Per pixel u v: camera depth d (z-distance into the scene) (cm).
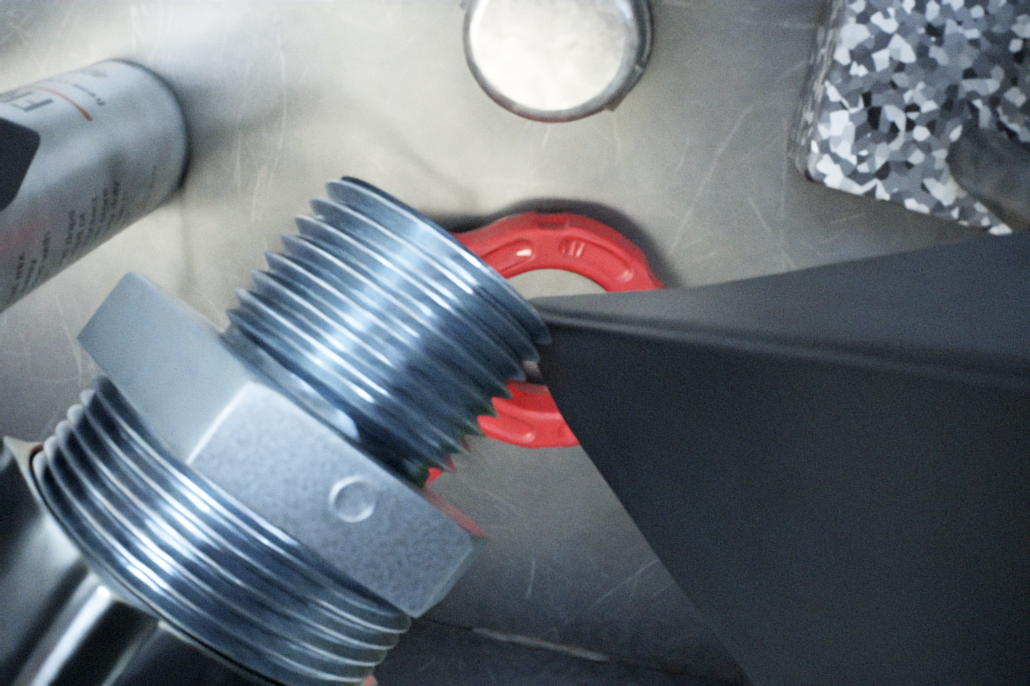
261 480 5.9
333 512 6.1
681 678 42.8
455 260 6.8
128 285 6.9
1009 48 26.4
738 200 33.9
